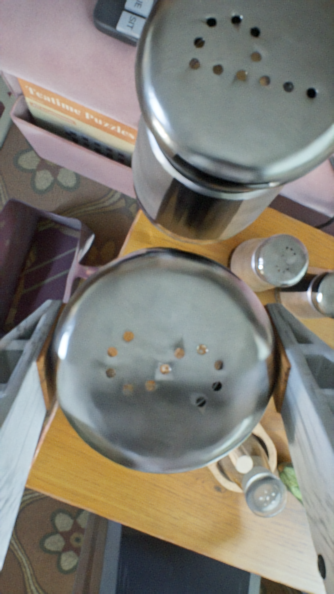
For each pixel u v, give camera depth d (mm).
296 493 468
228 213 125
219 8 80
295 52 81
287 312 101
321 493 66
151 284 83
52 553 1099
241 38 81
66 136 698
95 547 718
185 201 122
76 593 596
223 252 487
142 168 134
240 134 82
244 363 85
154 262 84
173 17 80
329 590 62
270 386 87
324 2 81
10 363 88
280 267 377
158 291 83
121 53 459
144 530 488
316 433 69
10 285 986
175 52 81
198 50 81
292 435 82
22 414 76
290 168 84
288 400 85
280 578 500
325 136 83
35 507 1094
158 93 82
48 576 1099
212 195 109
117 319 84
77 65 469
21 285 1081
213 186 97
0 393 74
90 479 482
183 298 84
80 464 481
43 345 89
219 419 85
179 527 490
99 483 483
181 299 84
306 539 501
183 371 84
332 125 83
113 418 85
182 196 119
